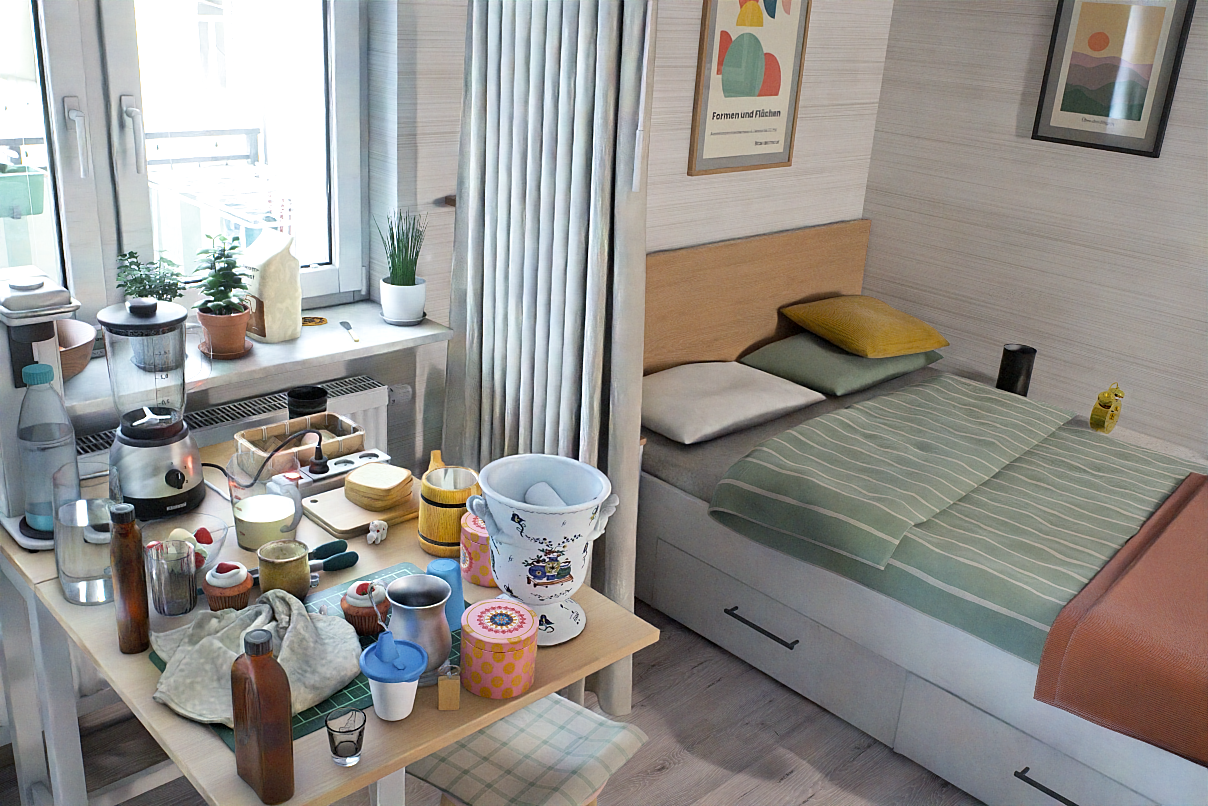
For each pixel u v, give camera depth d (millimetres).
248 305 2490
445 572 1660
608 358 2437
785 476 2756
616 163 2212
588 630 1722
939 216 3895
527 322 2480
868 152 4031
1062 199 3568
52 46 2159
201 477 2008
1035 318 3713
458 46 2685
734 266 3591
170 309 1911
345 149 2668
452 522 1878
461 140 2546
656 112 3219
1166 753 2152
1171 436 3467
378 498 1987
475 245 2551
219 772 1370
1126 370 3528
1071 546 2598
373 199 2771
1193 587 2416
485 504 1663
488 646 1513
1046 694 2257
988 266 3799
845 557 2603
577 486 1731
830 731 2723
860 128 3951
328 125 2653
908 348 3651
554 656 1650
